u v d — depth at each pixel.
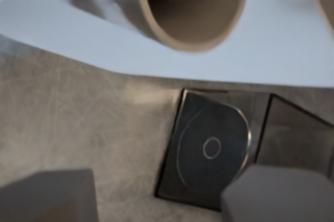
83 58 0.296
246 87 0.504
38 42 0.320
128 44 0.256
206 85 0.474
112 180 0.422
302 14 0.188
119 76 0.420
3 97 0.367
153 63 0.264
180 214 0.465
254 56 0.218
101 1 0.142
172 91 0.452
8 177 0.372
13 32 0.334
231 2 0.133
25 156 0.378
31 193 0.131
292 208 0.117
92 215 0.148
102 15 0.153
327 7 0.301
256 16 0.200
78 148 0.403
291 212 0.114
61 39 0.286
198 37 0.131
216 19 0.135
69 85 0.395
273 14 0.195
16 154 0.374
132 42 0.253
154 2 0.173
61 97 0.392
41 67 0.382
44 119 0.385
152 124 0.442
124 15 0.128
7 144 0.370
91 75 0.406
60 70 0.390
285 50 0.206
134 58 0.267
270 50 0.210
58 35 0.284
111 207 0.423
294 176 0.137
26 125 0.377
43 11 0.276
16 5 0.295
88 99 0.405
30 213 0.118
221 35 0.127
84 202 0.138
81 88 0.401
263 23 0.200
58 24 0.276
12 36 0.348
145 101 0.436
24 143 0.377
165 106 0.449
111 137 0.419
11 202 0.125
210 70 0.247
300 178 0.136
